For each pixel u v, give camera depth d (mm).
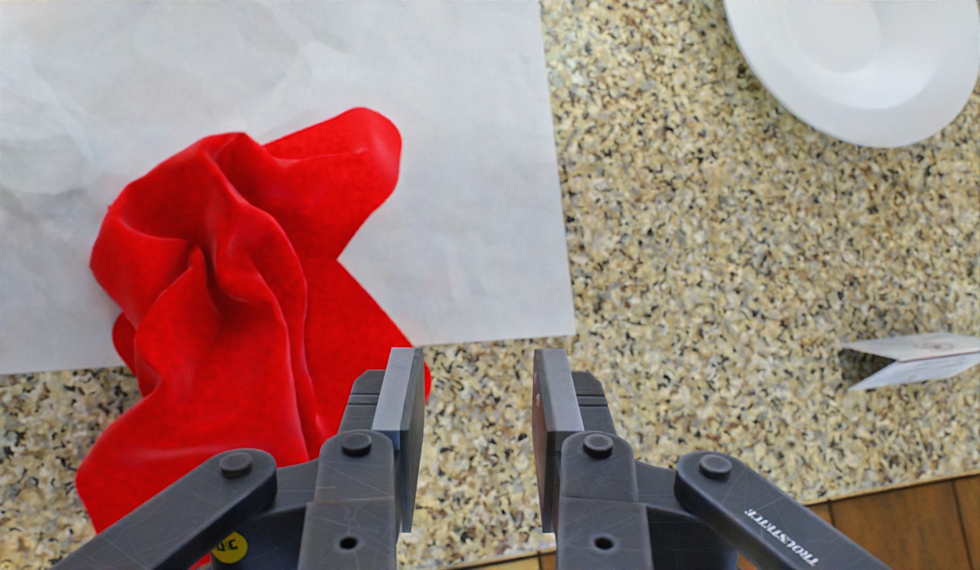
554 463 141
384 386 153
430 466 486
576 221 544
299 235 491
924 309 604
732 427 544
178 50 496
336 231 498
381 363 489
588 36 575
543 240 534
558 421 142
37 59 473
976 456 590
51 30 478
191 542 109
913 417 583
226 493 118
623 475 124
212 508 115
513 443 502
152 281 433
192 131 488
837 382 572
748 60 560
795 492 546
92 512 432
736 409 547
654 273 551
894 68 619
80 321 451
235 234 448
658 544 127
